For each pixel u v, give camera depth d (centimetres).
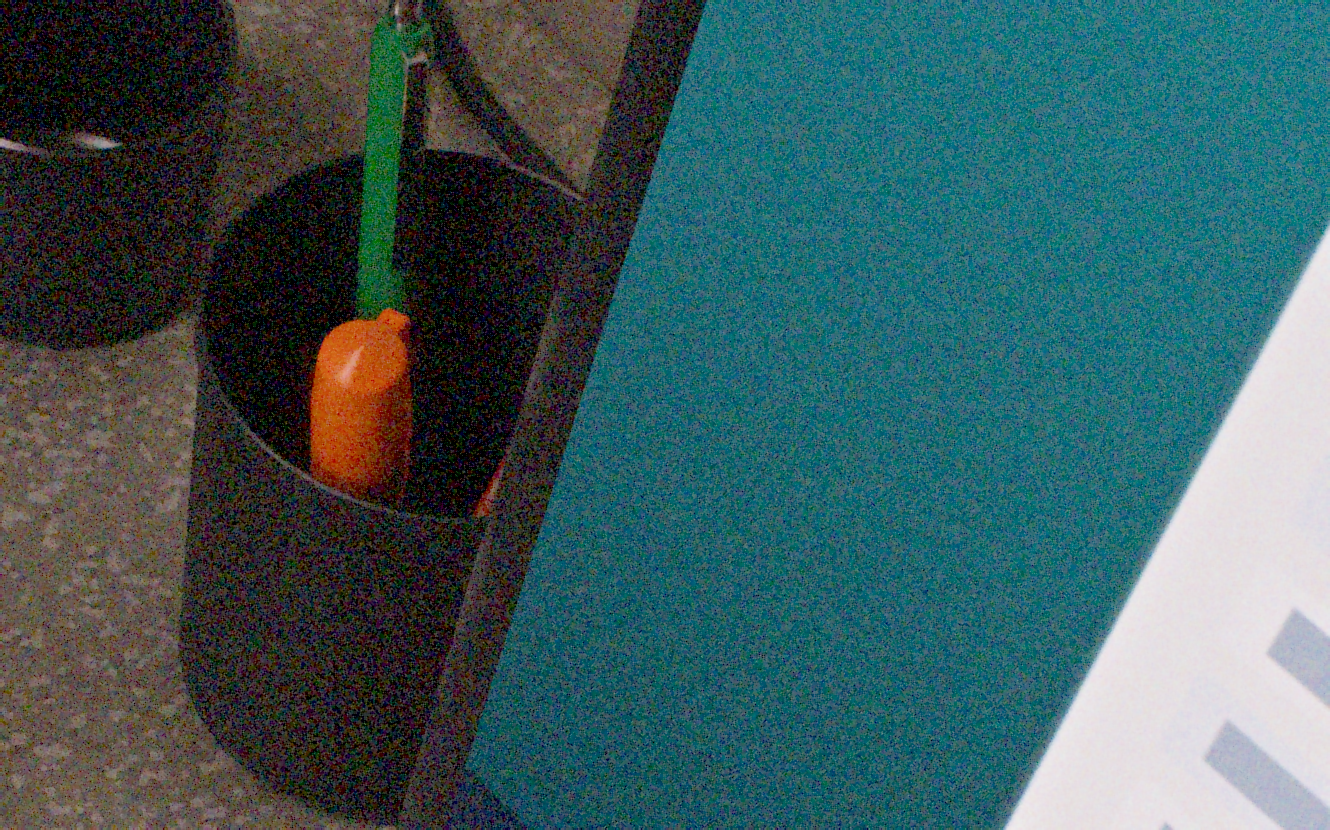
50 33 71.1
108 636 66.7
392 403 55.5
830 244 37.5
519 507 44.3
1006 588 38.1
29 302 68.9
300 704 62.2
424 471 67.9
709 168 38.3
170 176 66.9
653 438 41.4
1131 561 36.5
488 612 45.9
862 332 37.8
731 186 38.2
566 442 42.8
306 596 59.5
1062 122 34.2
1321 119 31.9
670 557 42.3
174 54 70.3
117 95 72.1
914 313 37.1
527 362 64.5
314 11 76.6
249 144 74.2
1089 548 36.8
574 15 87.3
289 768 64.0
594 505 42.9
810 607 40.8
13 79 71.8
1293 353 33.5
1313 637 35.1
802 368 38.8
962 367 36.9
